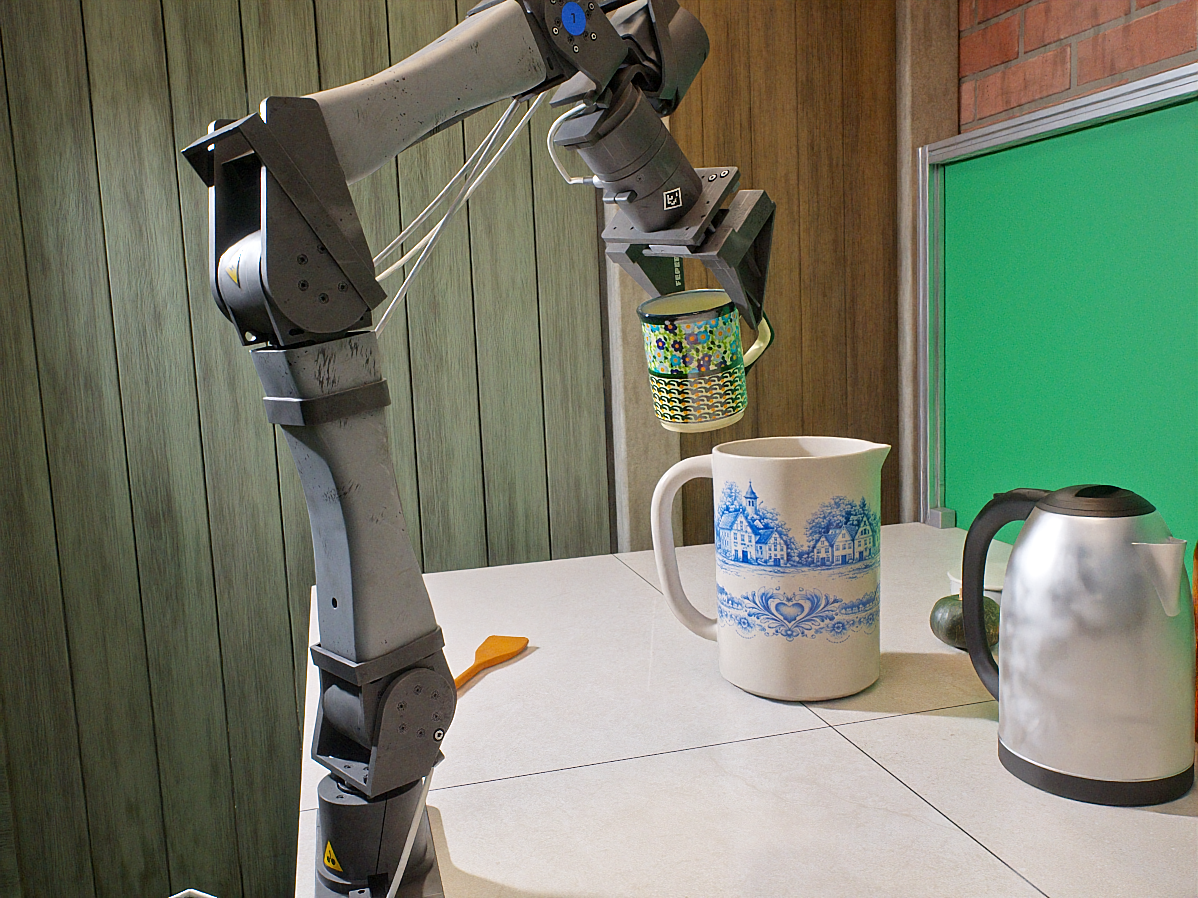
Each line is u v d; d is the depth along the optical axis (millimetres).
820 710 876
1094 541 689
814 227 1699
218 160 576
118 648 1489
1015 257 1386
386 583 594
